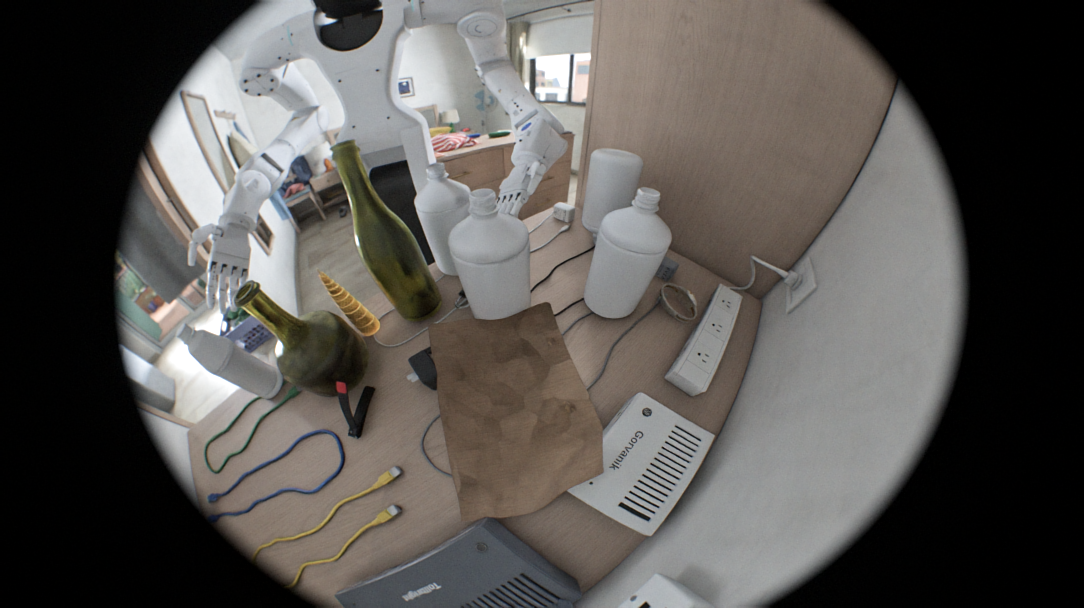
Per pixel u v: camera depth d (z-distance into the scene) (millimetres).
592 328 370
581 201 663
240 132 770
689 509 149
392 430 239
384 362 311
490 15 221
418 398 277
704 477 182
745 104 242
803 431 110
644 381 304
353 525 131
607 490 170
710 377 266
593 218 441
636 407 236
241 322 815
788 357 211
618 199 393
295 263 1483
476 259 238
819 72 110
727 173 349
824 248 237
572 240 539
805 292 241
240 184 197
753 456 144
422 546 132
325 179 1910
